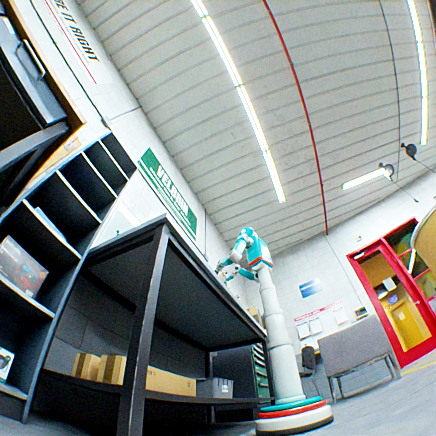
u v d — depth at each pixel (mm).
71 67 1383
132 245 879
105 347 989
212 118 3125
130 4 1800
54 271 841
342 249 4198
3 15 221
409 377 794
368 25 1873
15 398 273
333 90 2753
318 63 2486
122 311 1263
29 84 378
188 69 2590
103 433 487
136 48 2296
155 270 663
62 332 782
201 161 3627
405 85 2445
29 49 335
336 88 2723
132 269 1069
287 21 2075
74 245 967
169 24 2105
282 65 2561
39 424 297
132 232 896
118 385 377
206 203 4204
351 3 1673
